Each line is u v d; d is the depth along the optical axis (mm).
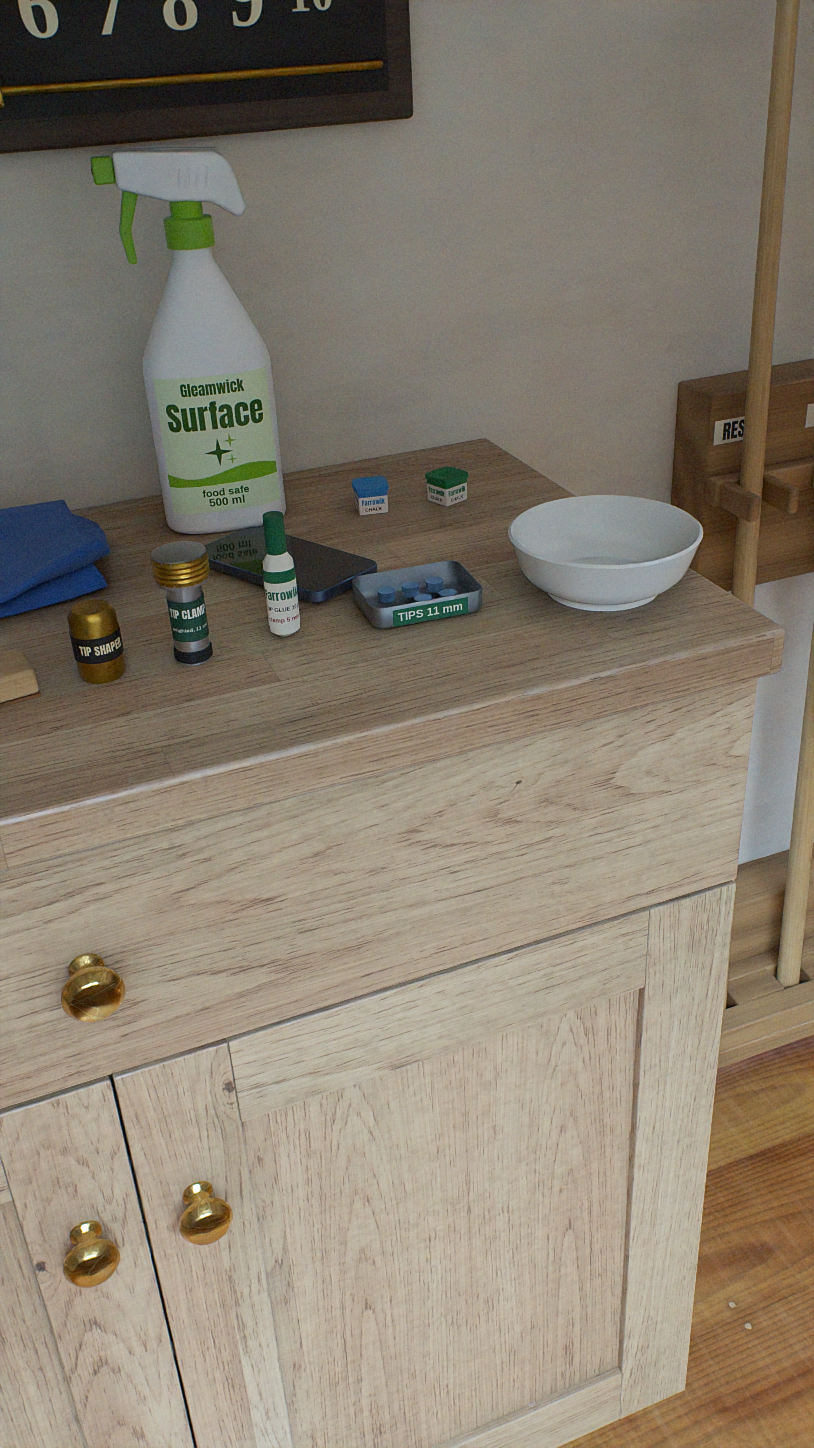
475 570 853
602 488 1179
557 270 1061
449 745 699
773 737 1420
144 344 962
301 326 1001
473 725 699
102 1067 731
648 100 1024
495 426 1107
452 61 952
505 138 994
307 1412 976
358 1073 814
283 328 996
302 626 790
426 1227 927
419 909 768
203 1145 791
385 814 724
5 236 892
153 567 721
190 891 697
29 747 676
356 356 1029
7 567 851
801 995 1418
